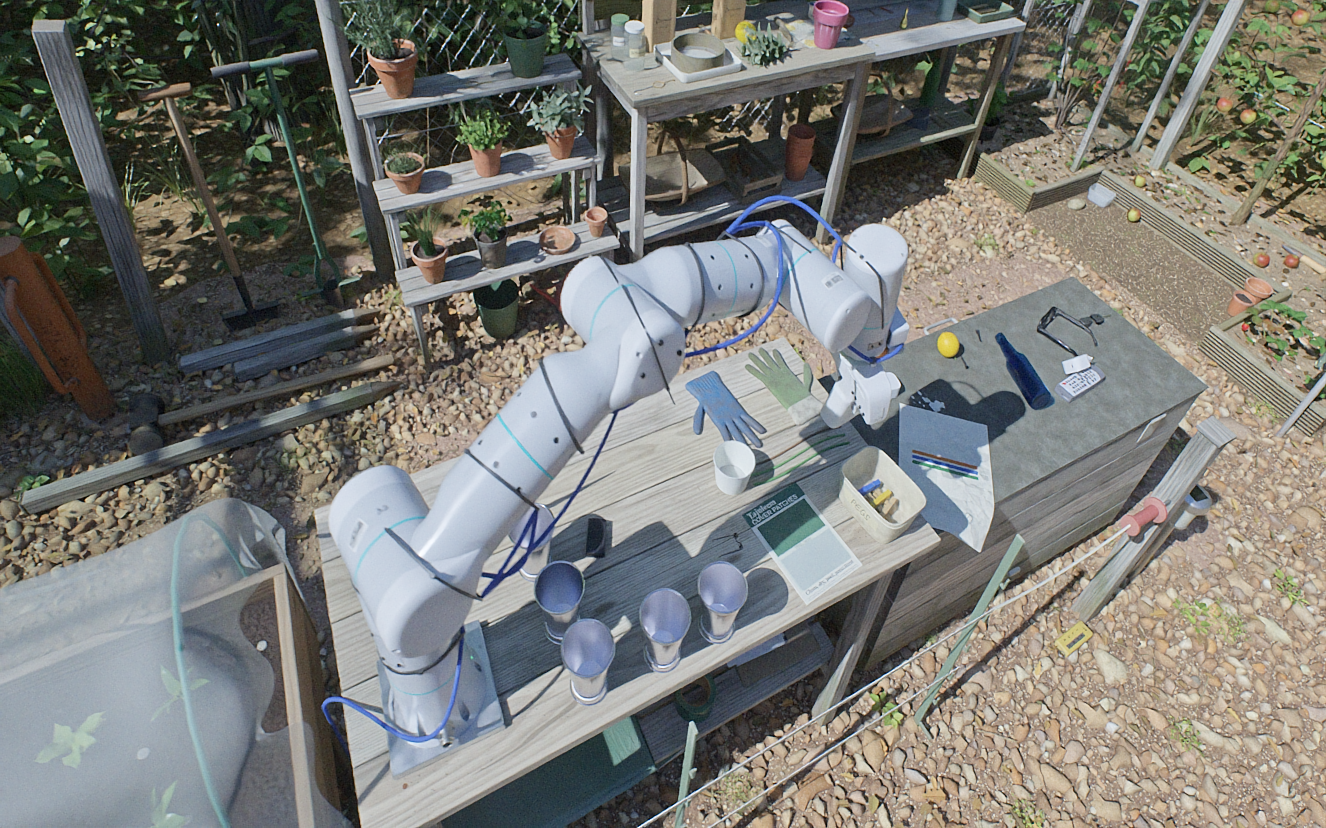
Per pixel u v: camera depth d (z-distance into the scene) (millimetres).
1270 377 2887
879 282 1126
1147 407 1988
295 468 2453
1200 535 2472
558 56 2856
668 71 2683
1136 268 3482
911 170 3958
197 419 2562
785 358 1787
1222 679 2163
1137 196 3741
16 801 1132
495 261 2665
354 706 1174
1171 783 1959
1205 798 1928
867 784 1912
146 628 1291
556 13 4076
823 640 1895
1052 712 2067
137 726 1216
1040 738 2008
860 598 1629
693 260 1022
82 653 1255
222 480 2411
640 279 994
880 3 3454
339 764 1748
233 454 2470
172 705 1240
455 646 1067
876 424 1888
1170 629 2234
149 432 2378
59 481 2292
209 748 1203
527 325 2994
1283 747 2023
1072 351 2081
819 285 1133
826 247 3450
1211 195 3808
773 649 1855
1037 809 1886
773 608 1346
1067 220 3726
